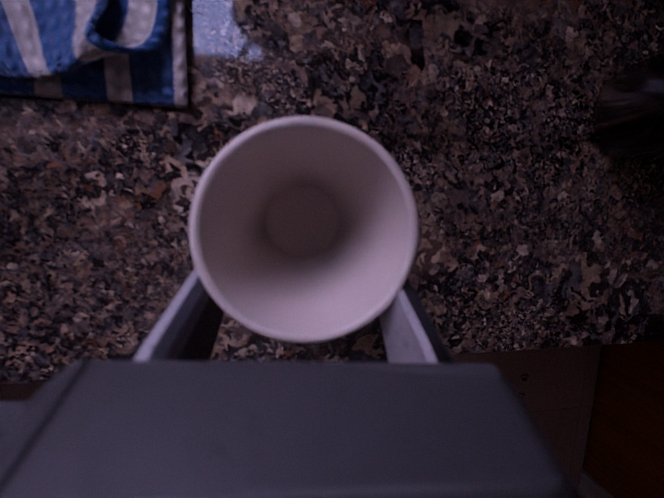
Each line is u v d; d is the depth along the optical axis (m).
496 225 0.208
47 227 0.166
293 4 0.168
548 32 0.193
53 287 0.171
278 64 0.171
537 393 1.346
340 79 0.178
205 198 0.093
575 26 0.196
